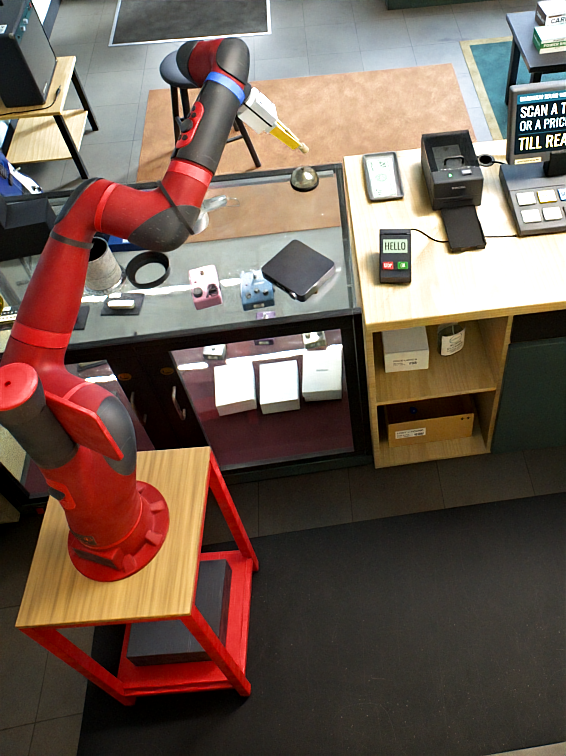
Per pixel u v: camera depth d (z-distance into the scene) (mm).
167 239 1442
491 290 1834
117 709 2050
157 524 1586
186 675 1972
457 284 1848
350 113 3819
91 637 2175
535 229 1940
